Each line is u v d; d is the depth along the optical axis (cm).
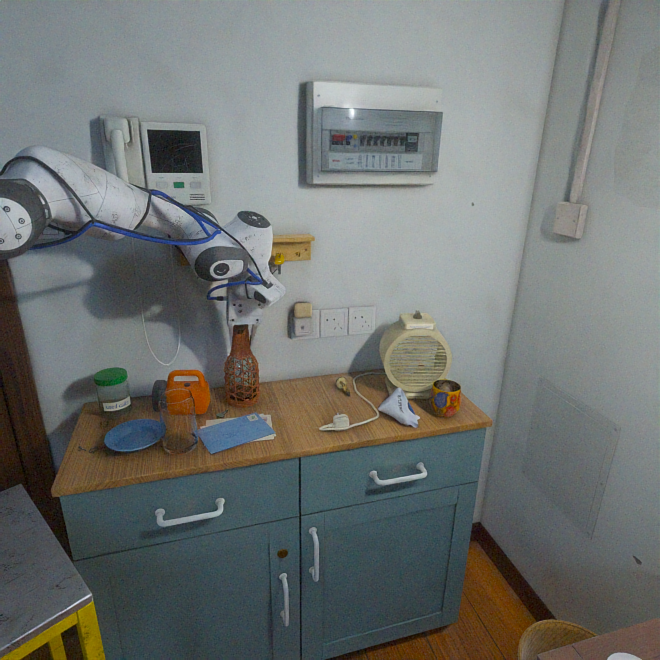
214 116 112.2
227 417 121.0
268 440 111.9
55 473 131.4
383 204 131.5
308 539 119.4
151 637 116.4
